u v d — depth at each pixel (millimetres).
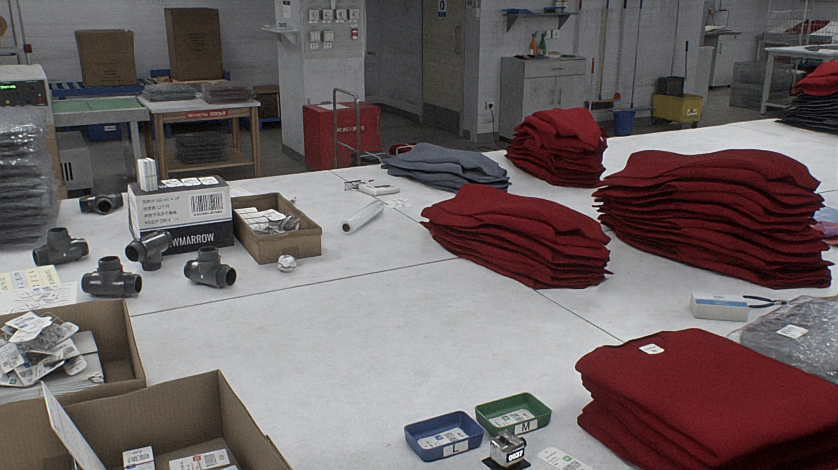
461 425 1400
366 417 1436
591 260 2032
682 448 1208
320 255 2280
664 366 1371
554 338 1753
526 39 8296
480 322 1835
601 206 2492
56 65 8541
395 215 2672
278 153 7836
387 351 1691
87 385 1330
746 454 1164
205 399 1324
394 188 2940
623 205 2363
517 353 1682
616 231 2426
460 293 2005
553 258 2015
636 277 2115
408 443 1343
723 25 12934
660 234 2262
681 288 2040
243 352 1686
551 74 8032
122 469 1271
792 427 1202
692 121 9622
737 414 1221
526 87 7934
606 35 8771
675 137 4003
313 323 1829
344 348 1704
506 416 1428
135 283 1998
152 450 1300
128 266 2193
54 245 2170
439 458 1313
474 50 8158
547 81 8033
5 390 1347
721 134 4079
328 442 1358
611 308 1914
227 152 6985
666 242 2249
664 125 9360
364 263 2217
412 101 9622
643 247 2313
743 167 2060
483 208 2248
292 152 7559
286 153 7741
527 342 1734
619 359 1396
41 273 2017
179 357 1664
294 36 6957
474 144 8279
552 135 2960
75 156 5932
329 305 1930
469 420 1382
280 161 7490
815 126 4134
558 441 1362
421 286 2051
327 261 2233
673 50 9094
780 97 10404
